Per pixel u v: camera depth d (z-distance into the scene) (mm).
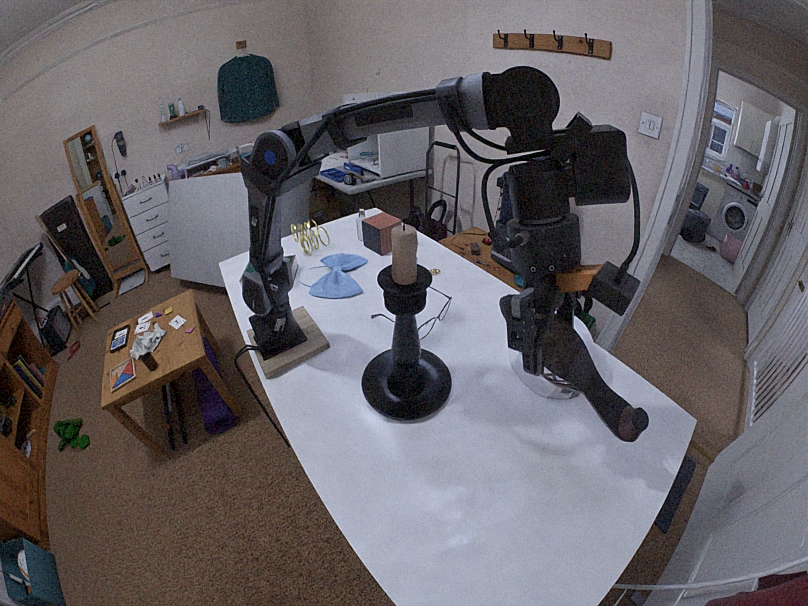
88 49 1034
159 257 2248
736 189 2418
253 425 1289
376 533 348
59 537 541
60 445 918
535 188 250
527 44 982
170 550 759
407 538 343
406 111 253
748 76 958
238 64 2037
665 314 1816
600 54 775
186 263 1962
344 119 269
